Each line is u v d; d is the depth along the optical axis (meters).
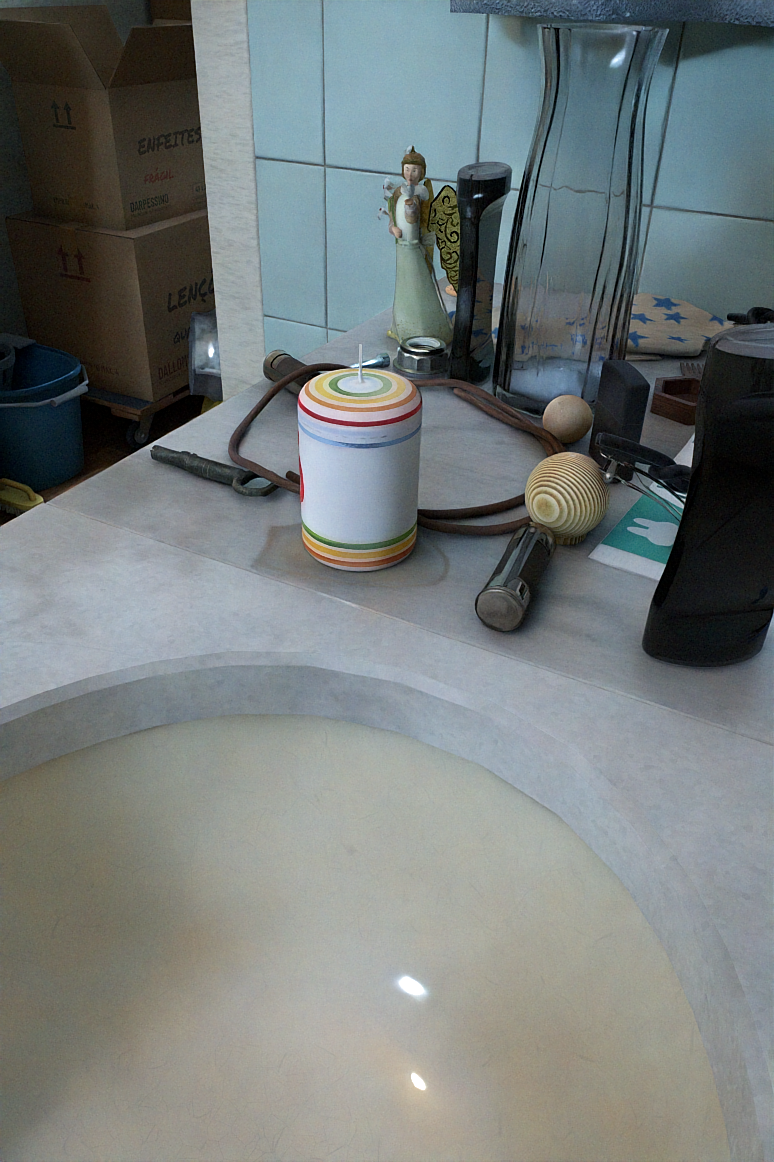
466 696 0.349
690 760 0.321
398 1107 0.371
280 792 0.400
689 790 0.309
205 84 0.860
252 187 0.890
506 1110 0.355
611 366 0.480
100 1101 0.372
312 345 0.950
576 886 0.341
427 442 0.530
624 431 0.474
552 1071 0.346
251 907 0.411
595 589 0.408
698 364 0.635
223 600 0.396
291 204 0.881
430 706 0.357
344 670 0.364
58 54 1.958
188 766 0.389
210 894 0.408
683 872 0.282
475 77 0.745
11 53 2.025
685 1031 0.284
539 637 0.378
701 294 0.744
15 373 2.332
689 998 0.277
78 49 1.916
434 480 0.491
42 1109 0.365
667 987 0.296
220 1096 0.377
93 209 2.169
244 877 0.410
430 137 0.786
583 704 0.344
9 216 2.250
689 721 0.338
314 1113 0.372
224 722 0.385
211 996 0.401
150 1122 0.369
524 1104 0.351
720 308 0.742
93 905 0.389
